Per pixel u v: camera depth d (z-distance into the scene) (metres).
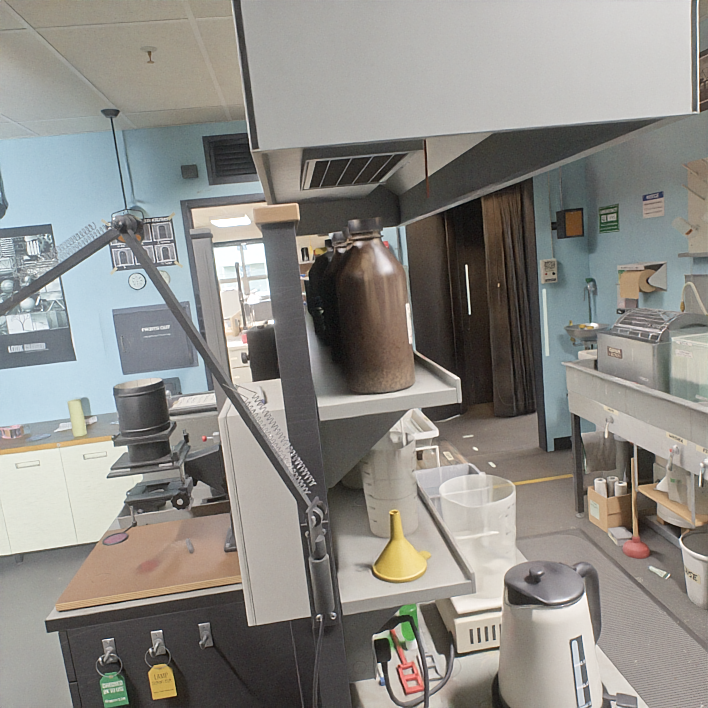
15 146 3.692
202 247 1.407
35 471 3.360
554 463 4.181
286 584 1.001
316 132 0.646
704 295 3.091
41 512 3.399
